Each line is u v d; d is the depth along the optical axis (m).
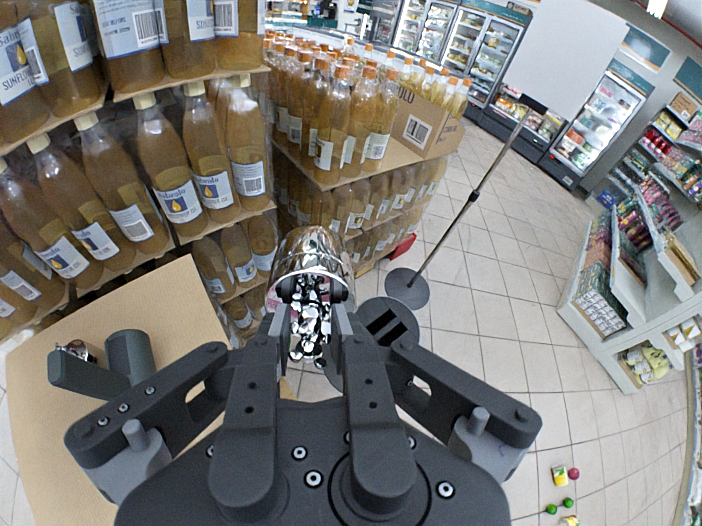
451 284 1.496
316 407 0.060
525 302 1.529
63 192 0.287
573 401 1.129
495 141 3.506
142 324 0.342
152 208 0.406
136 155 0.371
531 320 1.444
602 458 0.909
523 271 1.715
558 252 2.000
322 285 0.132
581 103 0.427
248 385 0.058
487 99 3.404
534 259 1.839
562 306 1.476
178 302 0.380
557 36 0.381
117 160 0.307
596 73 0.360
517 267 1.727
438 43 3.951
